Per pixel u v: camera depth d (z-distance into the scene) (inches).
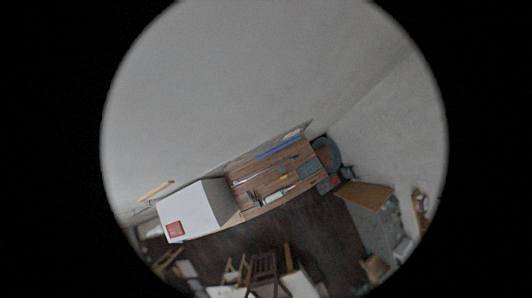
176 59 3.69
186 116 7.64
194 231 19.97
